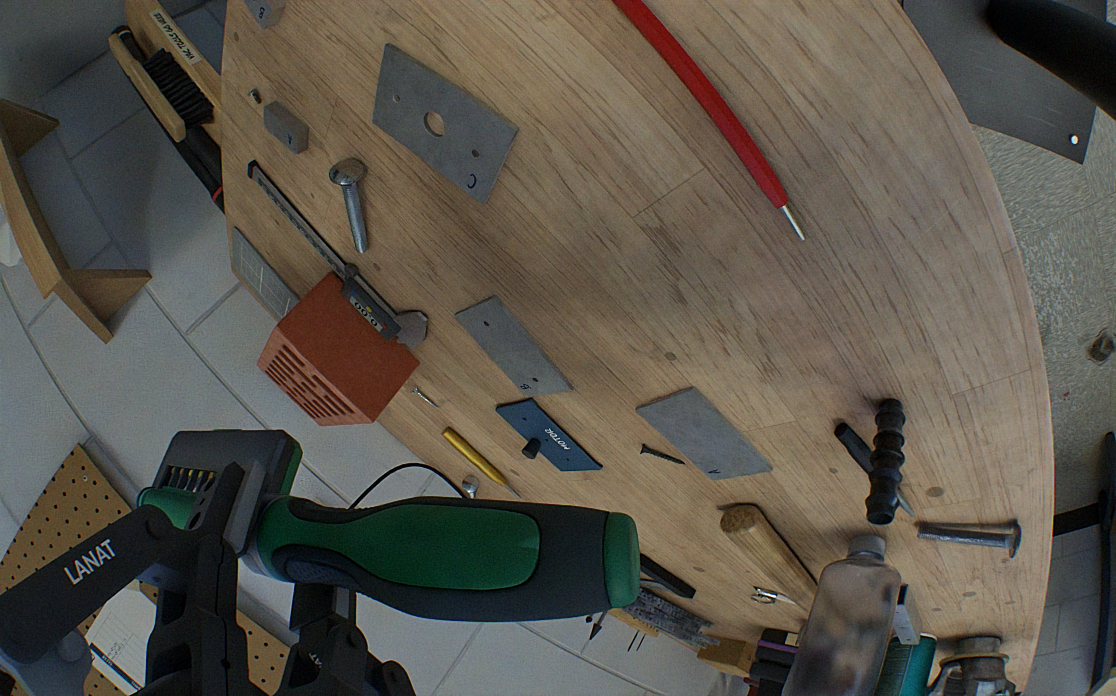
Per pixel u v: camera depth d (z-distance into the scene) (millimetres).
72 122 435
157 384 471
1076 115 432
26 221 255
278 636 453
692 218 177
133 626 321
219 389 523
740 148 141
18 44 259
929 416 170
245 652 67
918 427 178
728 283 189
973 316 131
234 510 101
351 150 253
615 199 190
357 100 221
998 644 246
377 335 382
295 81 233
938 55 585
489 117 187
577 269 229
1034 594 189
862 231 141
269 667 410
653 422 280
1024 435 140
